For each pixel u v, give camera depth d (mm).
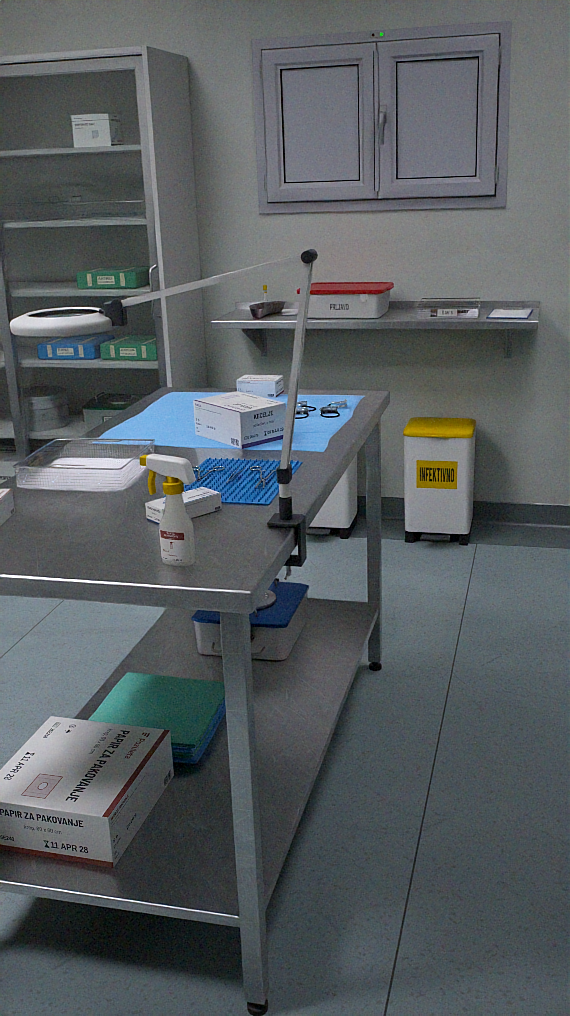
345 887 2263
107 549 1813
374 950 2079
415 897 2224
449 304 4148
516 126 3927
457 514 4186
